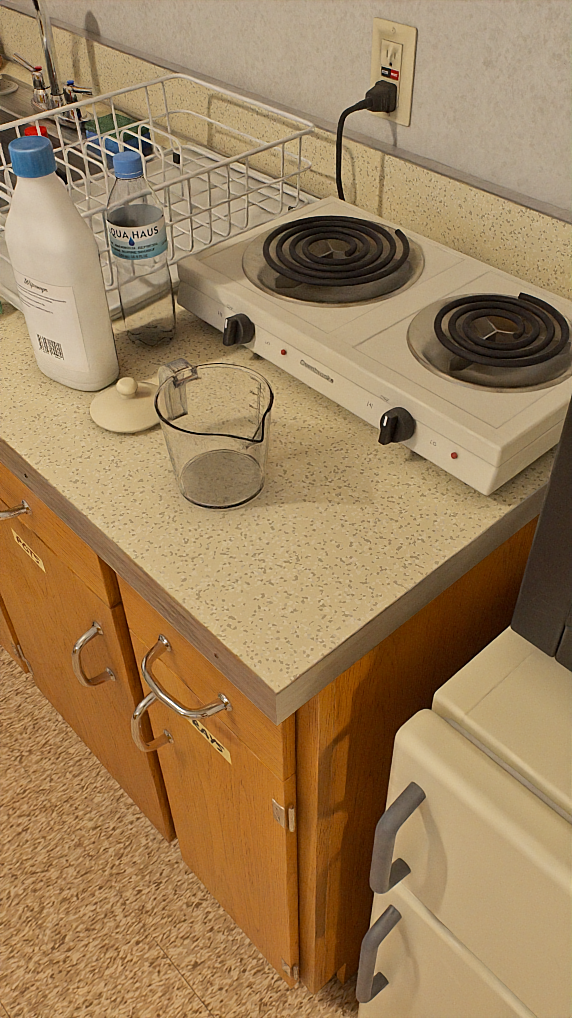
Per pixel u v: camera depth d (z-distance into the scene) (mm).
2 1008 1318
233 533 768
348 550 751
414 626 768
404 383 808
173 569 739
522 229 1019
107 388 907
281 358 912
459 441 772
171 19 1340
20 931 1399
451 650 871
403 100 1078
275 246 1016
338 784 844
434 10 990
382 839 688
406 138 1110
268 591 719
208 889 1328
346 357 840
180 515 786
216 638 684
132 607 906
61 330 871
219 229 1172
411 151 1114
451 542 756
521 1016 765
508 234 1037
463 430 761
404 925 872
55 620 1213
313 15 1126
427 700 900
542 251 1013
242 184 1274
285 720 747
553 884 607
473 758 663
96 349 888
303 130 1092
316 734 747
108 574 940
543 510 630
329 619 697
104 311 874
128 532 772
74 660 1045
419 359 833
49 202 793
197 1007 1314
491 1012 810
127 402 874
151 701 972
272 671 661
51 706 1704
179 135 1424
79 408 904
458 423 764
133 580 764
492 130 1009
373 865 730
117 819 1533
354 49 1103
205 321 987
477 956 771
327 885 997
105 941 1385
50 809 1549
